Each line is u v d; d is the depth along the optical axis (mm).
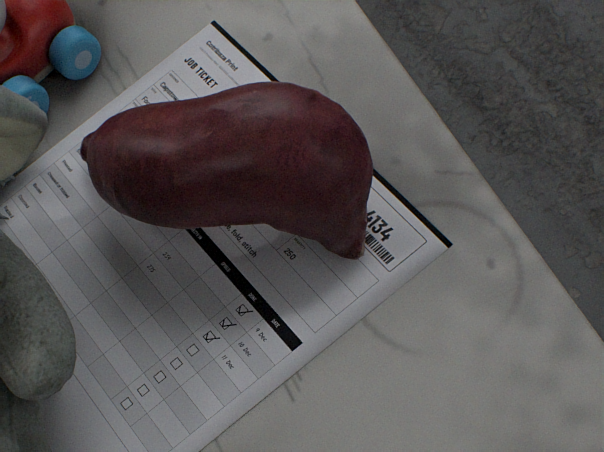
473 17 1510
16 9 531
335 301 458
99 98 547
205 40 543
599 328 1267
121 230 507
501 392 421
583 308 1283
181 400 459
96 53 545
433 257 454
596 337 420
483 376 426
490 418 418
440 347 436
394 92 496
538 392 417
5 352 418
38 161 540
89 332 488
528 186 1373
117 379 473
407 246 459
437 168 473
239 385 454
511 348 428
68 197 525
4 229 528
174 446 451
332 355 449
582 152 1372
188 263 488
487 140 1419
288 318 461
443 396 427
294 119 417
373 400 435
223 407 452
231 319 469
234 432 446
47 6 535
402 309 448
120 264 499
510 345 428
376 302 453
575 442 405
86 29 570
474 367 429
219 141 417
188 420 454
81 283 501
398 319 447
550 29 1465
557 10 1475
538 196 1363
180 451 449
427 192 469
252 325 465
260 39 533
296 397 445
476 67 1473
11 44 538
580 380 414
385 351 442
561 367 418
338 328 453
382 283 456
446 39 1508
